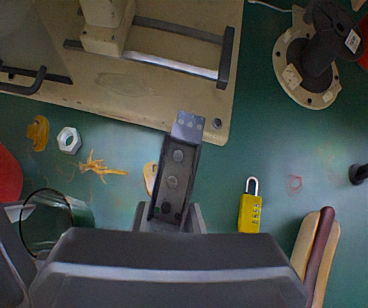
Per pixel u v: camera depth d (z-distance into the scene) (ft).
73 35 1.154
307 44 1.204
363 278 1.103
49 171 1.086
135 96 1.107
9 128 1.110
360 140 1.281
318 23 0.979
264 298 0.243
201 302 0.237
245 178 1.165
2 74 1.075
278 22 1.404
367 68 1.380
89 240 0.300
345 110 1.314
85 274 0.254
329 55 1.083
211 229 1.100
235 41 1.225
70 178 1.089
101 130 1.152
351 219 1.169
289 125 1.250
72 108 1.163
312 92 1.263
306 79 1.260
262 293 0.249
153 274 0.262
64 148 1.063
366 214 1.184
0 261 0.496
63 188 1.076
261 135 1.221
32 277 0.554
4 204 0.650
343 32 0.990
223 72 1.093
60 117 1.148
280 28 1.394
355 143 1.273
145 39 1.179
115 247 0.294
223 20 1.250
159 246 0.304
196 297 0.243
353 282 1.094
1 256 0.508
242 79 1.282
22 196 1.046
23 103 1.146
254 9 1.407
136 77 1.128
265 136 1.222
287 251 1.106
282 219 1.138
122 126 1.166
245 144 1.203
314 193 1.181
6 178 0.866
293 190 1.174
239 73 1.289
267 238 0.331
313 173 1.204
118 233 0.321
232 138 1.203
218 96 1.144
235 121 1.224
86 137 1.138
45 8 1.183
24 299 0.511
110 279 0.255
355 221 1.169
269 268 0.275
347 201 1.189
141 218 0.451
